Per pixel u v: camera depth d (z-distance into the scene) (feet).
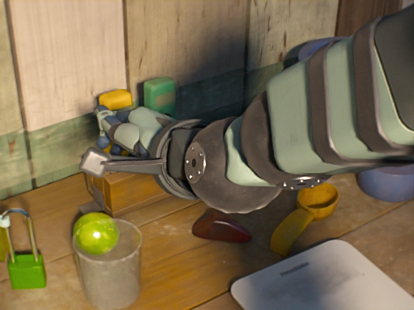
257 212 3.116
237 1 3.418
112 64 3.192
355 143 1.078
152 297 2.688
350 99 1.081
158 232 2.998
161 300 2.676
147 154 1.898
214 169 1.552
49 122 3.158
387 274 2.803
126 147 1.994
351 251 2.827
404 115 0.957
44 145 3.208
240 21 3.497
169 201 3.172
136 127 1.991
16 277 2.659
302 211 2.982
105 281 2.753
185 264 2.841
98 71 3.168
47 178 3.316
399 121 0.968
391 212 3.127
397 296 2.621
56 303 2.650
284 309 2.567
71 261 2.842
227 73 3.632
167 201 3.172
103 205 3.090
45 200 3.163
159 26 3.231
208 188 1.575
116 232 2.813
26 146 3.452
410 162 1.181
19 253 2.874
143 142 1.925
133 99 3.365
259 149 1.380
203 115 3.690
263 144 1.372
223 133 1.574
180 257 2.874
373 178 3.150
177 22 3.278
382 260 2.871
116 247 2.916
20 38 2.856
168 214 3.107
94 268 2.812
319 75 1.156
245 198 1.569
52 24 2.908
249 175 1.481
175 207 3.138
